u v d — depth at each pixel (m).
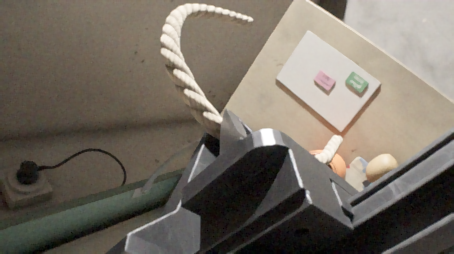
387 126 0.438
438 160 0.054
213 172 0.066
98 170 0.733
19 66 0.550
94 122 0.820
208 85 1.127
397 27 1.134
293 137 0.524
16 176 0.535
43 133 0.707
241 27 1.020
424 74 1.096
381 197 0.060
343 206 0.061
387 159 0.406
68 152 0.722
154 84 0.902
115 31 0.669
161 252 0.089
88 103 0.757
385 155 0.414
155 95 0.941
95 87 0.739
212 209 0.069
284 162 0.059
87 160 0.738
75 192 0.641
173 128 1.089
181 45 0.869
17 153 0.628
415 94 0.412
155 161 0.886
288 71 0.518
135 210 0.634
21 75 0.566
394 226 0.057
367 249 0.059
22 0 0.475
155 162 0.883
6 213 0.511
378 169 0.406
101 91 0.763
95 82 0.728
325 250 0.065
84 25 0.600
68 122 0.748
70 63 0.637
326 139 0.492
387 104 0.435
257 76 0.553
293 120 0.522
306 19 0.493
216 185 0.065
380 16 1.166
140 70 0.818
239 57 1.147
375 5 1.172
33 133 0.684
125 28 0.684
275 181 0.058
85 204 0.476
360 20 1.212
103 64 0.709
